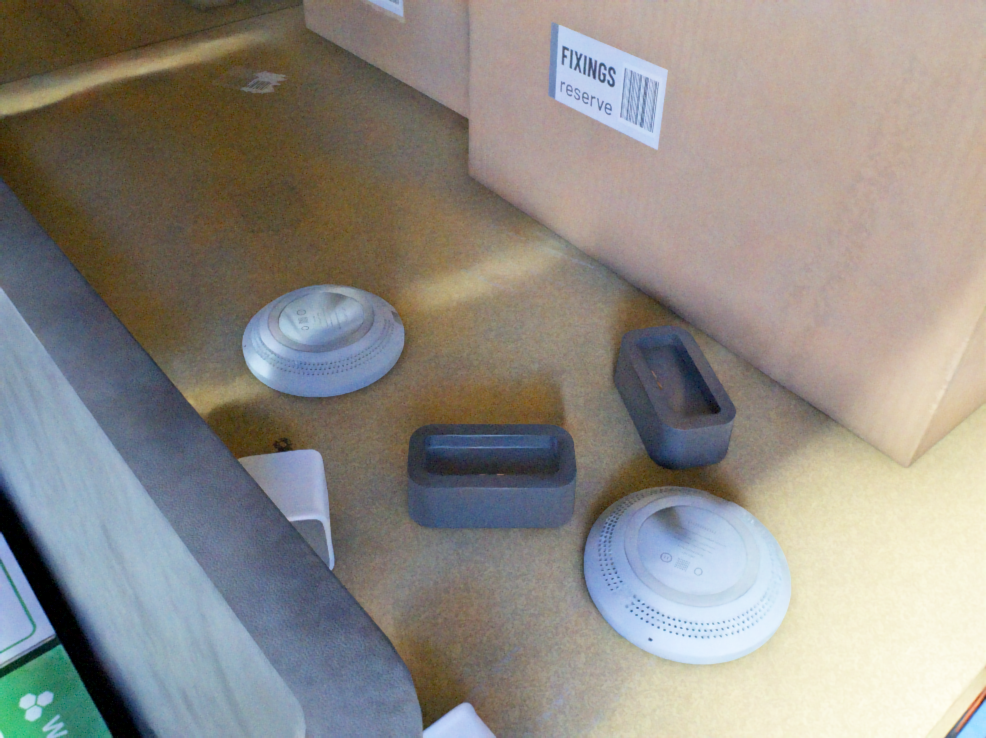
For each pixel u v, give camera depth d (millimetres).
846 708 394
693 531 438
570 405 532
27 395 269
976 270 418
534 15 586
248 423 516
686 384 516
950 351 447
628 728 385
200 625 195
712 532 438
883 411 495
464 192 709
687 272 573
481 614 426
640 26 519
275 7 994
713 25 479
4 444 353
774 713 391
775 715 391
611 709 391
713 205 533
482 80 660
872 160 438
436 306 600
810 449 510
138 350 228
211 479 197
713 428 480
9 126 776
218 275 621
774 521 471
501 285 619
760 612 412
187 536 185
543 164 644
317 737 154
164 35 930
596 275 630
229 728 208
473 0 630
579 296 612
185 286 611
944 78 393
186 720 249
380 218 678
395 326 564
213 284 613
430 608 427
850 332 491
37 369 241
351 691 161
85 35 927
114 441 205
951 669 408
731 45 476
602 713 390
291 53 901
